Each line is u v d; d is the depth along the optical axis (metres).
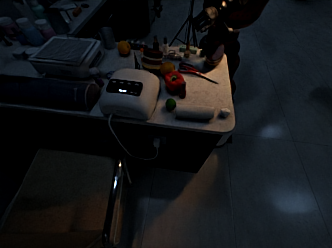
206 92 0.647
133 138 1.372
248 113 1.534
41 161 0.773
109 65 0.745
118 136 1.332
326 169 1.231
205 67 0.740
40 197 0.687
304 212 1.066
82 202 0.676
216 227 1.012
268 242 0.974
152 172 1.207
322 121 1.485
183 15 2.752
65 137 1.374
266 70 1.908
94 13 1.107
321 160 1.271
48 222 0.638
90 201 0.678
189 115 0.542
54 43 0.714
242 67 1.939
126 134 1.394
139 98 0.515
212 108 0.540
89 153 0.792
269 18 2.684
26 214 0.655
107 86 0.527
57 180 0.723
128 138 1.372
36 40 0.809
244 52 2.121
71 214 0.653
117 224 0.645
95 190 0.702
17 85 0.568
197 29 0.566
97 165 0.760
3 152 0.942
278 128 1.438
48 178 0.728
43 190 0.701
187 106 0.547
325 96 1.666
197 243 0.966
